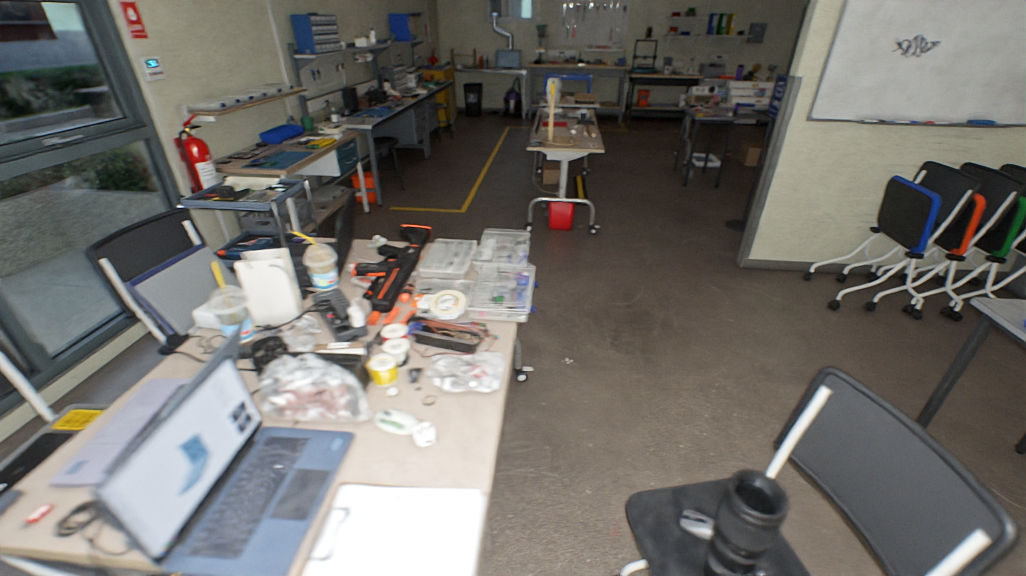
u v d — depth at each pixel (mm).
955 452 1956
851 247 3246
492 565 1532
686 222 4145
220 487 946
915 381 2341
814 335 2674
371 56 4996
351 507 926
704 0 7661
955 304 2987
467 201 4552
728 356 2498
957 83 2669
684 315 2840
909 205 2698
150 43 2544
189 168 2734
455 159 5890
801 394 2250
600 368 2401
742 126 7934
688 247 3690
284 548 844
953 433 2047
